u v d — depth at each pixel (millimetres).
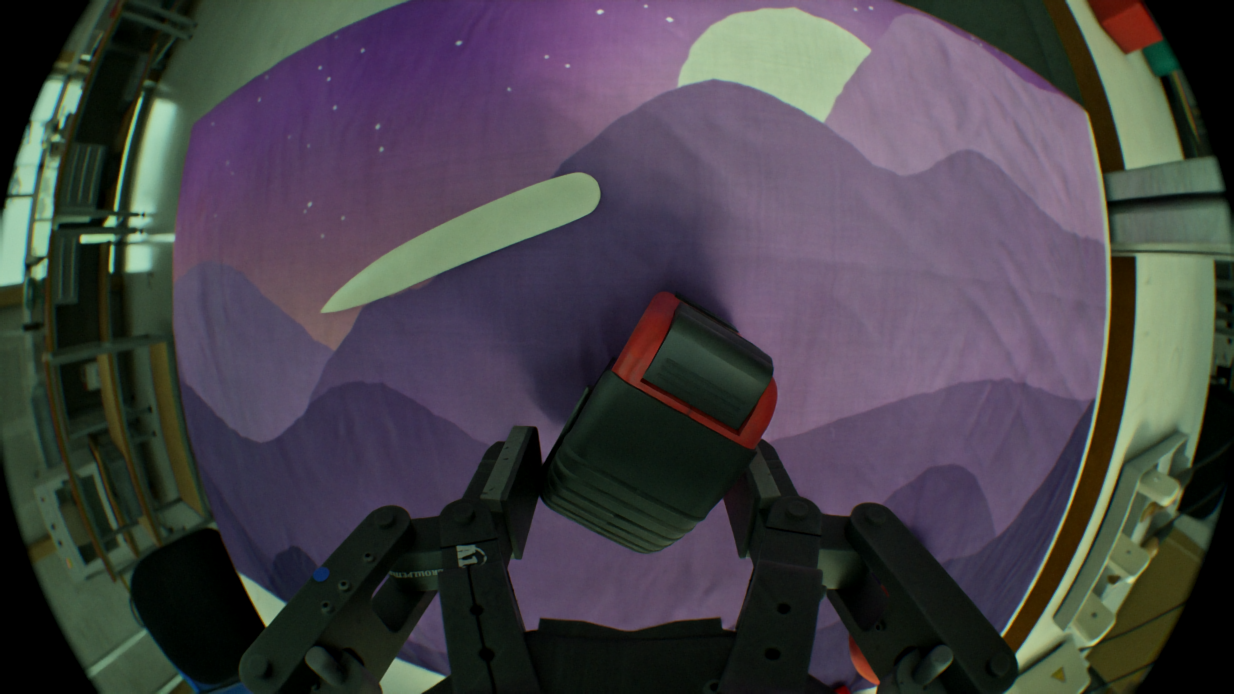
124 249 1258
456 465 182
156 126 1091
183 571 351
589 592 184
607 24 148
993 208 136
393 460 187
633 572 180
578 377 170
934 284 147
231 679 330
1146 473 99
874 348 155
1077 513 164
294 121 170
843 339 156
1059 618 142
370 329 178
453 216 166
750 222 154
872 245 149
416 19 153
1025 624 176
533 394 173
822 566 73
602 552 180
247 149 176
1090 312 129
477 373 174
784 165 149
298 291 182
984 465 153
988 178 134
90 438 808
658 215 158
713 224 156
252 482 211
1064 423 141
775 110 146
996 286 142
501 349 172
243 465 210
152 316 1221
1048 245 132
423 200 167
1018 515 152
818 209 150
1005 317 143
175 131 1058
